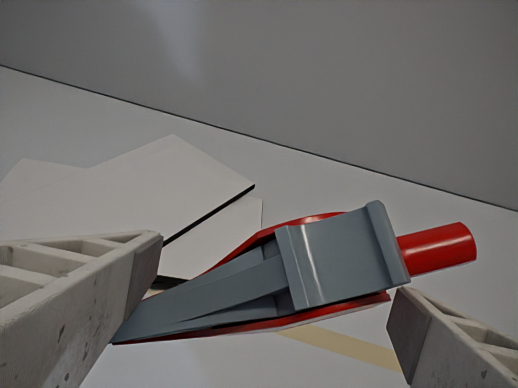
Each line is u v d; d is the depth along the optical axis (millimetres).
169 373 257
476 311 338
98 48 476
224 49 442
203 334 107
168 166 368
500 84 396
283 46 425
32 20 477
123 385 247
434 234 110
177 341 275
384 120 442
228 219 339
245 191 365
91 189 328
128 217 311
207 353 272
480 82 400
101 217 307
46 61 502
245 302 93
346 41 408
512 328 331
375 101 433
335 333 300
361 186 449
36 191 319
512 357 73
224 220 338
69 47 484
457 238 108
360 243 85
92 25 463
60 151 409
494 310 343
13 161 385
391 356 293
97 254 89
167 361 263
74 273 67
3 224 286
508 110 407
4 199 316
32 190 327
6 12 479
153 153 379
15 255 75
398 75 414
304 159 471
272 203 402
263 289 89
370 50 408
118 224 304
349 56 415
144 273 99
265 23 417
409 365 92
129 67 480
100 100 496
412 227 409
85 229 295
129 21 450
